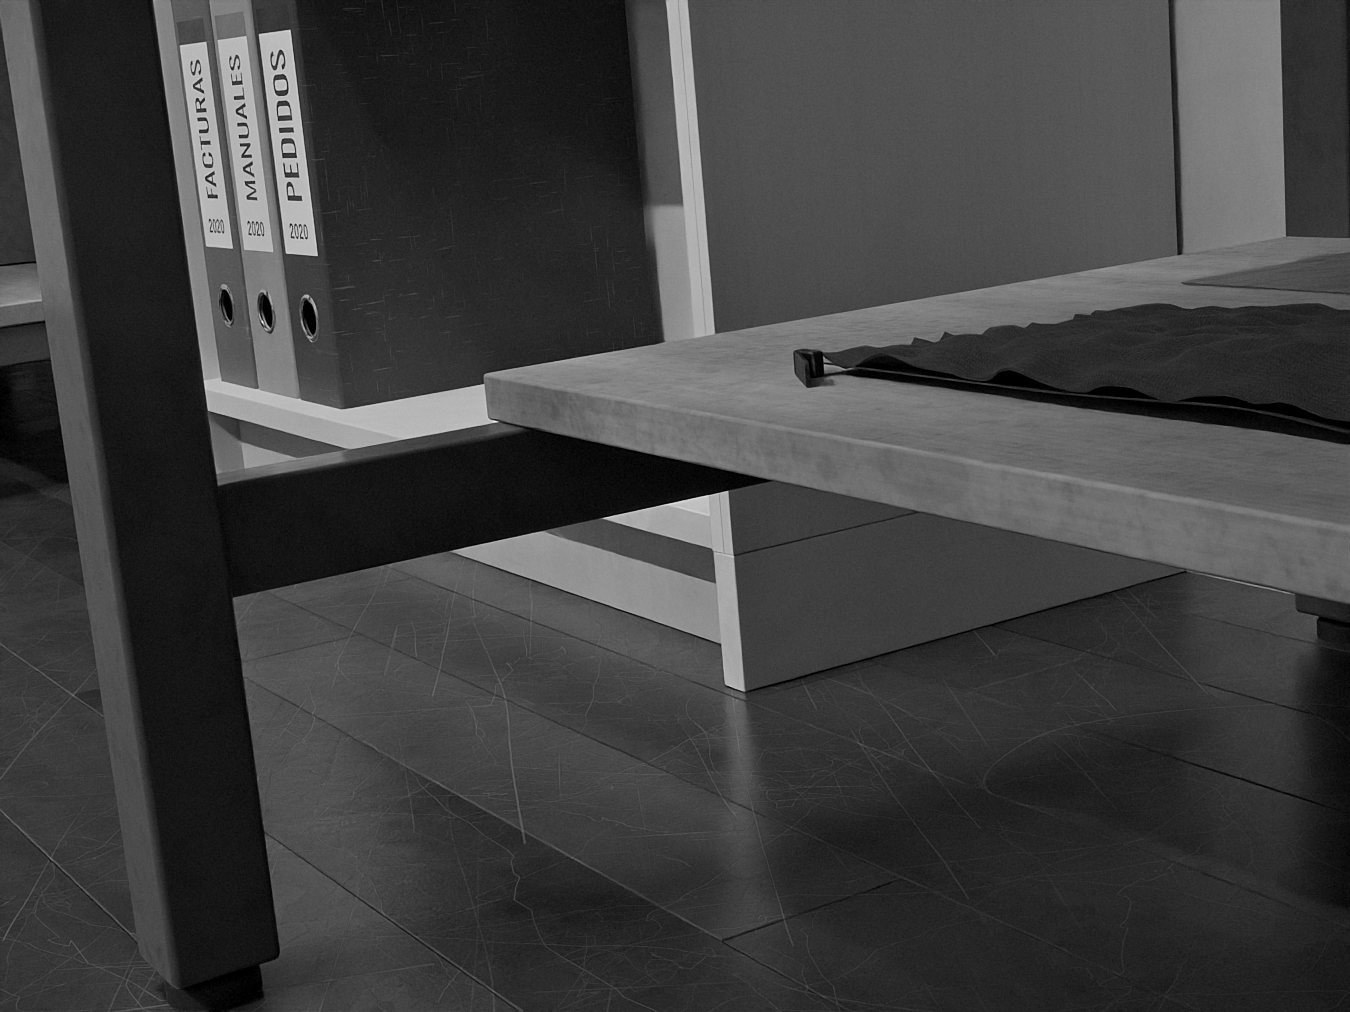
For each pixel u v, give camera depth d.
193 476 0.710
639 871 0.835
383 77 1.469
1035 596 1.147
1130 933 0.740
